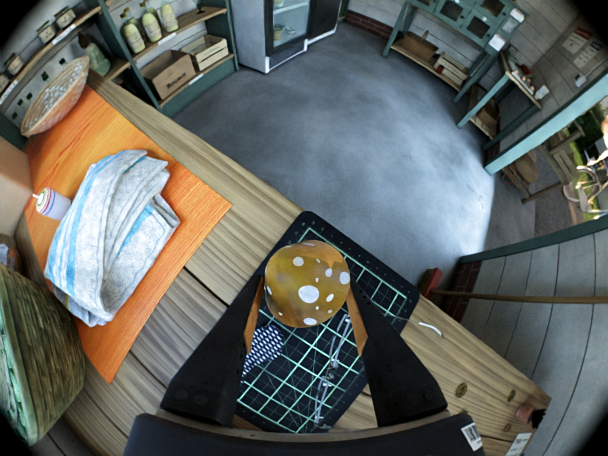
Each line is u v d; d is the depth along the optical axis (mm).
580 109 438
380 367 74
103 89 270
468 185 1386
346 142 1345
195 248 210
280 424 165
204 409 51
